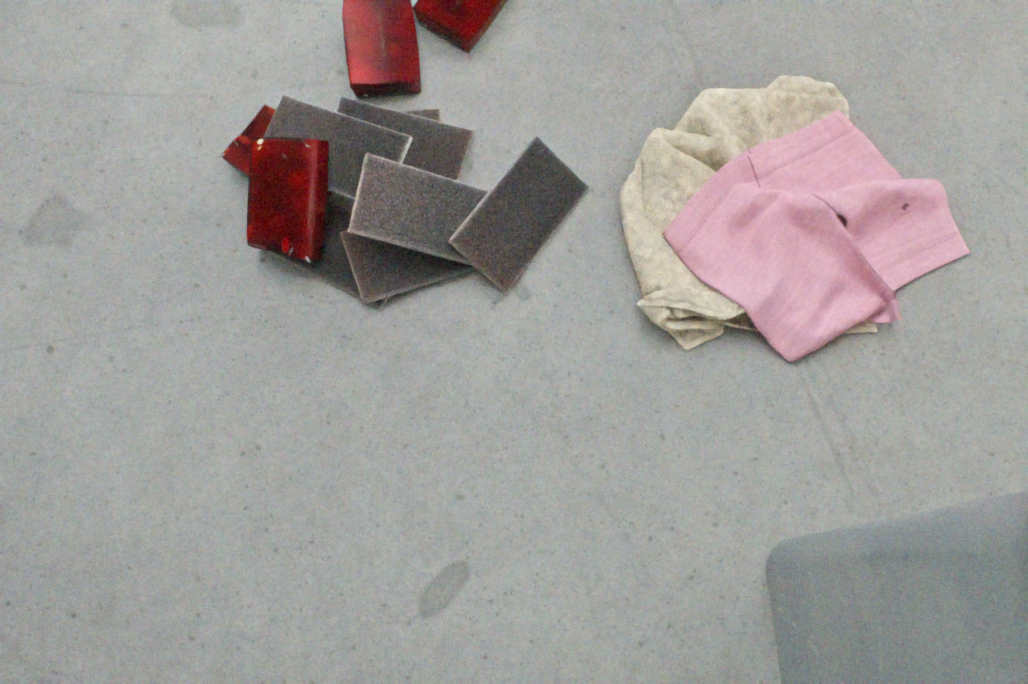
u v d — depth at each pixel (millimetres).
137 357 854
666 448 835
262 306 867
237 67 930
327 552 810
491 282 874
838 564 616
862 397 848
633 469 830
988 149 912
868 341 862
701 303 832
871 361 857
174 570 805
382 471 828
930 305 871
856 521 819
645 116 919
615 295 872
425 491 824
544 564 808
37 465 828
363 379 849
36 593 800
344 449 833
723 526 818
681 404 845
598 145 911
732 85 929
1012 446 837
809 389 850
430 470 829
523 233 868
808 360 857
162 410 841
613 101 923
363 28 913
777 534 816
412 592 802
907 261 877
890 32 945
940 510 496
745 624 797
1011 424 842
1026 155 911
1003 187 902
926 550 480
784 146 894
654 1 953
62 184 897
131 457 830
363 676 784
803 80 916
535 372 852
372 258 861
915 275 873
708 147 866
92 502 820
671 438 837
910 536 505
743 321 858
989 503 437
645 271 853
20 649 788
